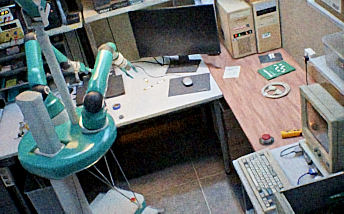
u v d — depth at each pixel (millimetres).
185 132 3869
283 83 2876
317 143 2076
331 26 2422
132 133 4015
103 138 2368
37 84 2516
